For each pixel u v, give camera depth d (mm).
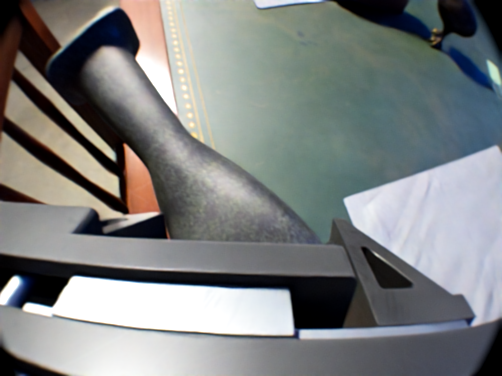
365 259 80
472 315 60
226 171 100
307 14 394
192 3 388
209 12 381
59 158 275
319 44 367
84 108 386
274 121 307
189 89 318
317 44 367
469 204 280
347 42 374
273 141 296
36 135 1161
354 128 311
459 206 279
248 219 90
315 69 346
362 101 330
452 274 247
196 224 94
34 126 1180
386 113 325
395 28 402
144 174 270
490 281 245
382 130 313
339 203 272
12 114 1203
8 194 189
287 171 283
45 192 1053
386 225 264
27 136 230
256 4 391
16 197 197
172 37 354
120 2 384
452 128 326
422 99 341
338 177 284
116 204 392
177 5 385
